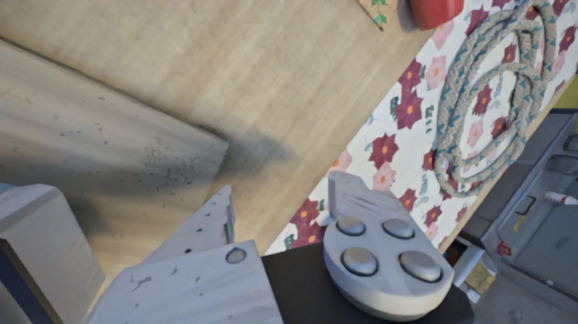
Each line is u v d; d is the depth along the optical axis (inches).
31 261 2.17
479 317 60.23
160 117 4.11
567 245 56.34
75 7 3.59
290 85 5.67
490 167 12.33
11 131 3.32
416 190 9.96
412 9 6.20
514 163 54.73
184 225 2.61
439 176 9.96
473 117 10.12
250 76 5.15
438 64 7.91
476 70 8.44
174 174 4.55
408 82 7.52
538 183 53.90
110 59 3.97
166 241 2.28
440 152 9.15
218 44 4.65
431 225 11.75
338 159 7.21
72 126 3.60
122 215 4.36
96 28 3.77
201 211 2.98
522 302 56.42
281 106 5.74
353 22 5.90
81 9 3.63
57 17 3.54
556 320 51.45
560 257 56.05
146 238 4.71
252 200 6.27
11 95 3.20
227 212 3.10
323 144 6.77
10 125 3.29
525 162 53.27
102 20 3.77
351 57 6.22
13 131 3.33
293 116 5.99
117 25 3.88
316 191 7.22
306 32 5.42
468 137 10.51
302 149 6.48
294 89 5.75
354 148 7.37
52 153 3.60
